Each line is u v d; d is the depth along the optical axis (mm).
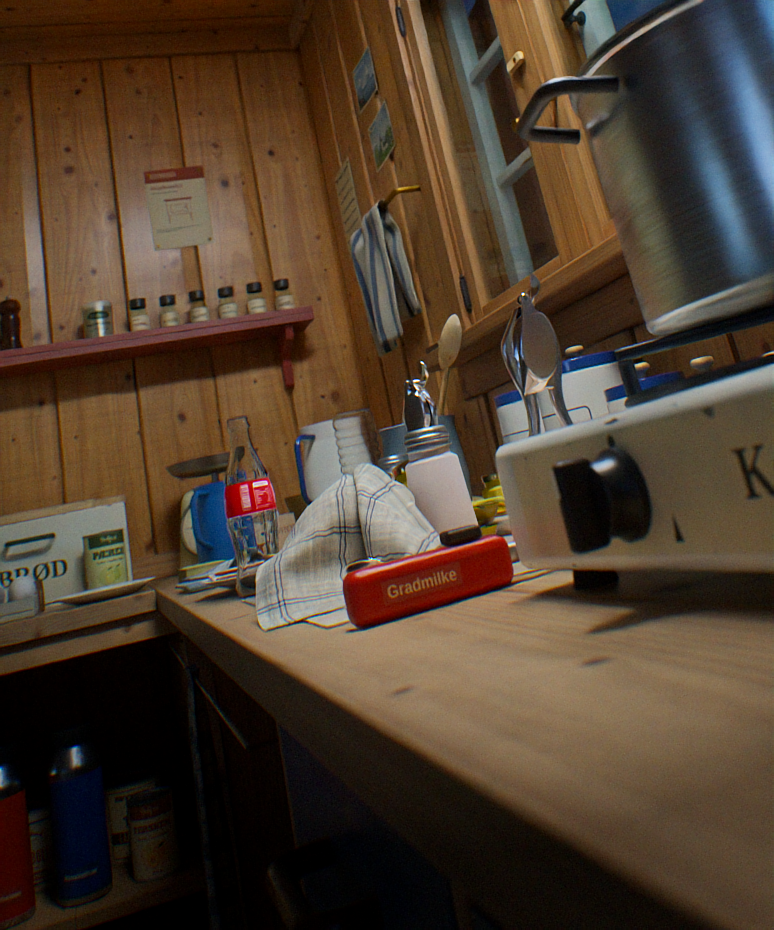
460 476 773
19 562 1717
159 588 1532
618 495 371
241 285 2317
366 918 430
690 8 431
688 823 162
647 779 188
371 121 2061
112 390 2129
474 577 540
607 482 374
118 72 2447
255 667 528
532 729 243
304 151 2515
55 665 1881
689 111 426
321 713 367
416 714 288
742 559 322
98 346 2027
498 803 200
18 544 1702
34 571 1718
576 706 255
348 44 2175
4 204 2225
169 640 1871
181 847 1542
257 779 1049
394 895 408
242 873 1008
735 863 142
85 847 1396
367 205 2141
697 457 340
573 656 319
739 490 319
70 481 2028
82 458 2053
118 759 1847
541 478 460
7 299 2060
